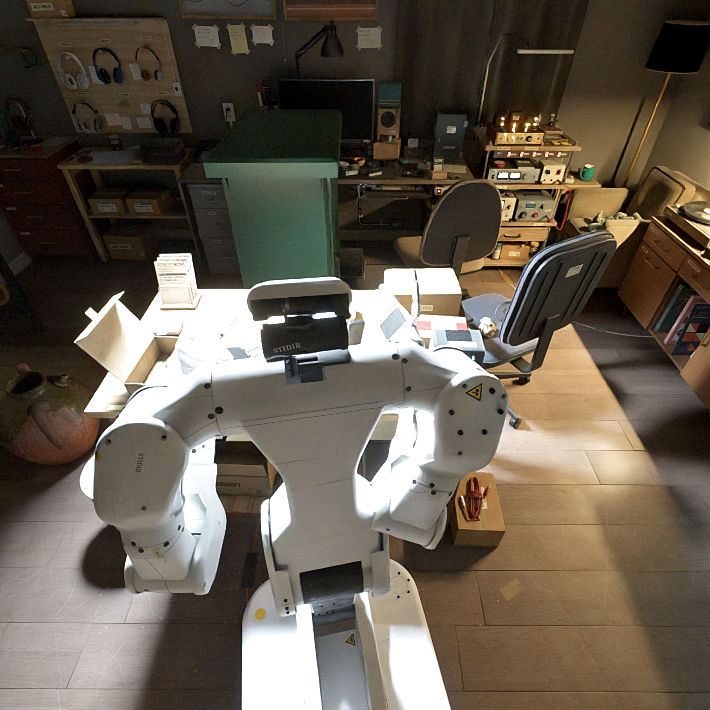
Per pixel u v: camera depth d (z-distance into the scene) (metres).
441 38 2.779
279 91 2.797
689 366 2.276
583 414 2.294
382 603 1.259
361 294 1.587
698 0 2.691
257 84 2.813
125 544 0.614
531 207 3.001
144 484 0.547
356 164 2.888
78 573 1.684
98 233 3.494
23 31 2.808
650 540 1.788
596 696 1.404
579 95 3.034
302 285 0.510
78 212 3.245
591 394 2.402
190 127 3.150
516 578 1.675
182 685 1.422
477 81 2.925
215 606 1.598
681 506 1.902
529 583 1.661
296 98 2.821
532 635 1.532
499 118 2.789
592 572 1.692
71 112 3.089
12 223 3.215
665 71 2.699
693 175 2.857
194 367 0.826
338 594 0.826
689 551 1.755
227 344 1.373
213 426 0.561
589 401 2.363
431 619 1.569
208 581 0.708
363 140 2.976
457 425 0.605
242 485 1.560
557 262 1.511
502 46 2.813
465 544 1.755
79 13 2.746
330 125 2.177
